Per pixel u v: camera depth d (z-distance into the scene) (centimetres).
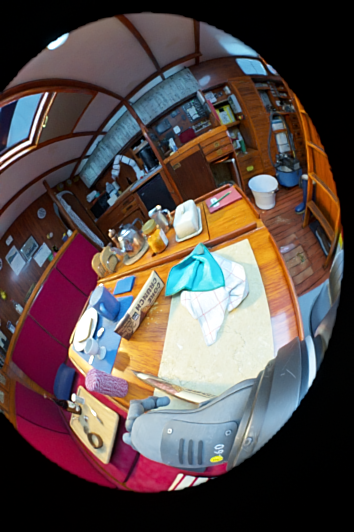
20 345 57.1
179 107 122.8
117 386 19.7
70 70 22.1
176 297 31.6
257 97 46.0
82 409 36.8
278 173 79.0
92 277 149.4
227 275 24.6
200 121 133.2
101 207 213.6
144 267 48.1
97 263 69.0
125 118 133.2
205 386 13.9
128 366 26.1
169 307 31.3
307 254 36.7
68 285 124.9
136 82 79.5
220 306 21.2
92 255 160.6
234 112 94.1
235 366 12.9
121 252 58.8
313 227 32.6
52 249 150.4
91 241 167.9
